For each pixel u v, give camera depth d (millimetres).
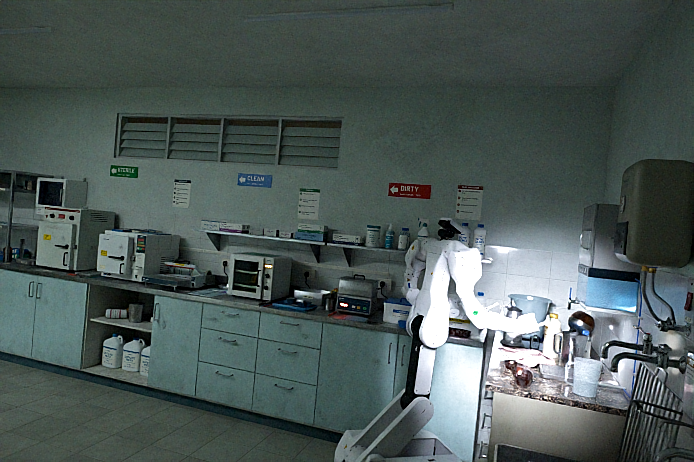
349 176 4066
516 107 3649
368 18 2685
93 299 4222
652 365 1947
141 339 4267
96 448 3107
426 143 3863
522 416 2181
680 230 1619
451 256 2459
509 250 3645
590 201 3479
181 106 4616
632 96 2832
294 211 4223
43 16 3106
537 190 3594
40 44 3694
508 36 2754
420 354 2614
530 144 3614
